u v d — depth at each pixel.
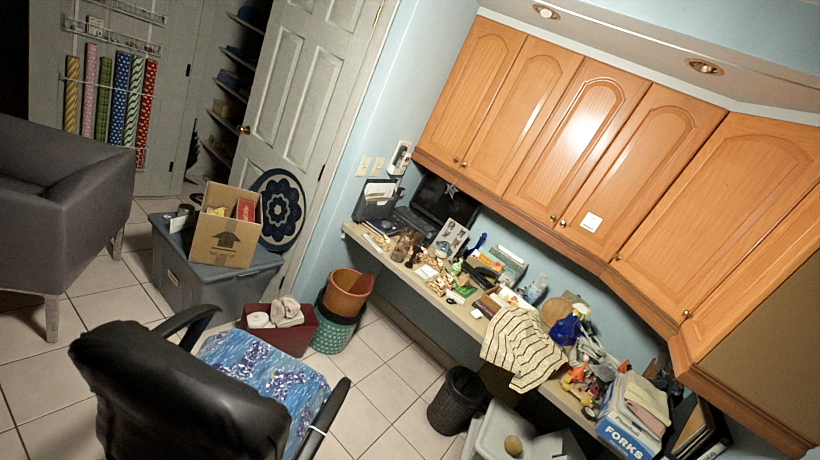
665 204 1.490
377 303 2.841
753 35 0.979
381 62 1.631
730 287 1.131
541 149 1.751
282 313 1.915
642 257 1.511
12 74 3.515
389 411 2.047
